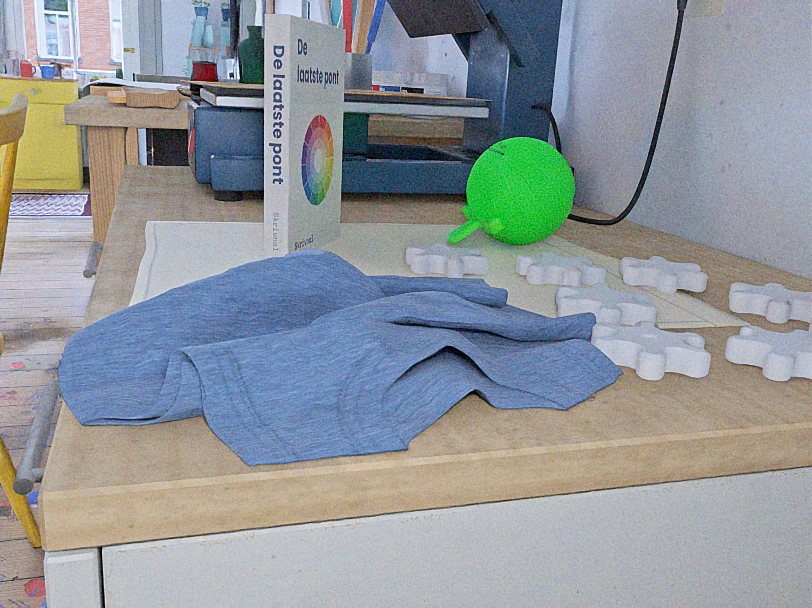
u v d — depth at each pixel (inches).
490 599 13.51
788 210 28.78
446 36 61.44
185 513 11.39
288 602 12.33
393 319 16.20
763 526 14.98
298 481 11.79
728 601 15.27
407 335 15.83
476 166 28.48
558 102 44.83
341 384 14.18
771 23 29.29
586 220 35.28
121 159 49.46
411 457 12.38
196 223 29.88
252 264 16.33
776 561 15.36
